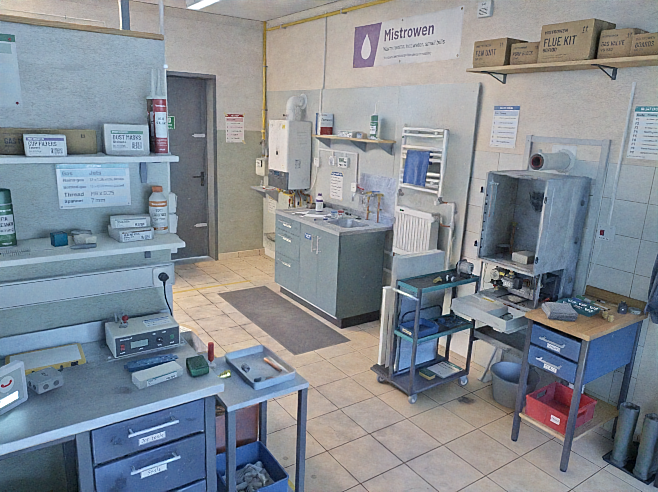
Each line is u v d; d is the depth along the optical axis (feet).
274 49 19.288
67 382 5.731
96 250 5.737
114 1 16.330
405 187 13.943
